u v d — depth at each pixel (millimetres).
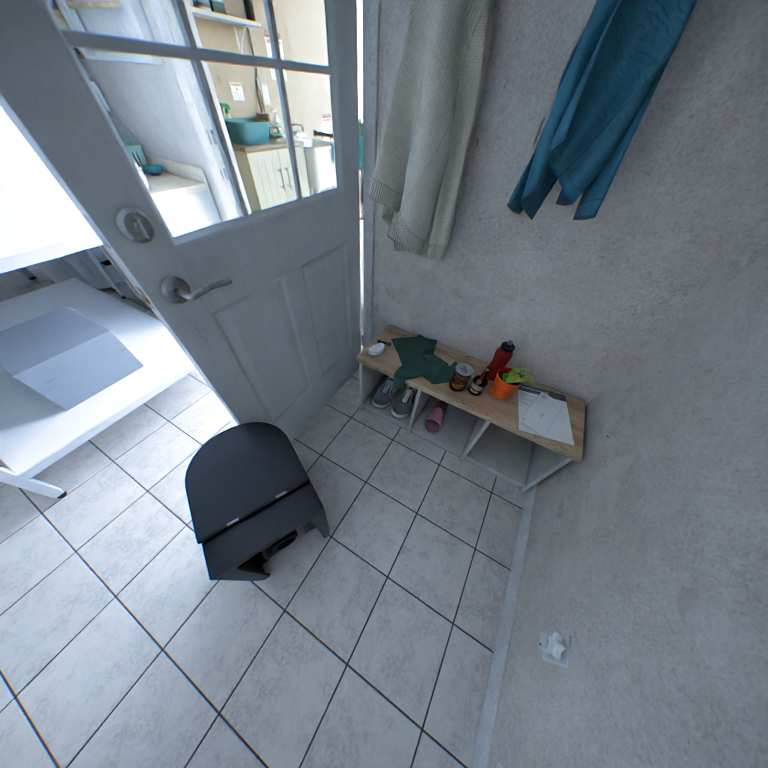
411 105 693
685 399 671
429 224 861
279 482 858
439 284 1143
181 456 1343
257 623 951
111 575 1016
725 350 627
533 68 641
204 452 911
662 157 633
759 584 387
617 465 797
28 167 759
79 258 2042
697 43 522
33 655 869
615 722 481
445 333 1301
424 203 783
